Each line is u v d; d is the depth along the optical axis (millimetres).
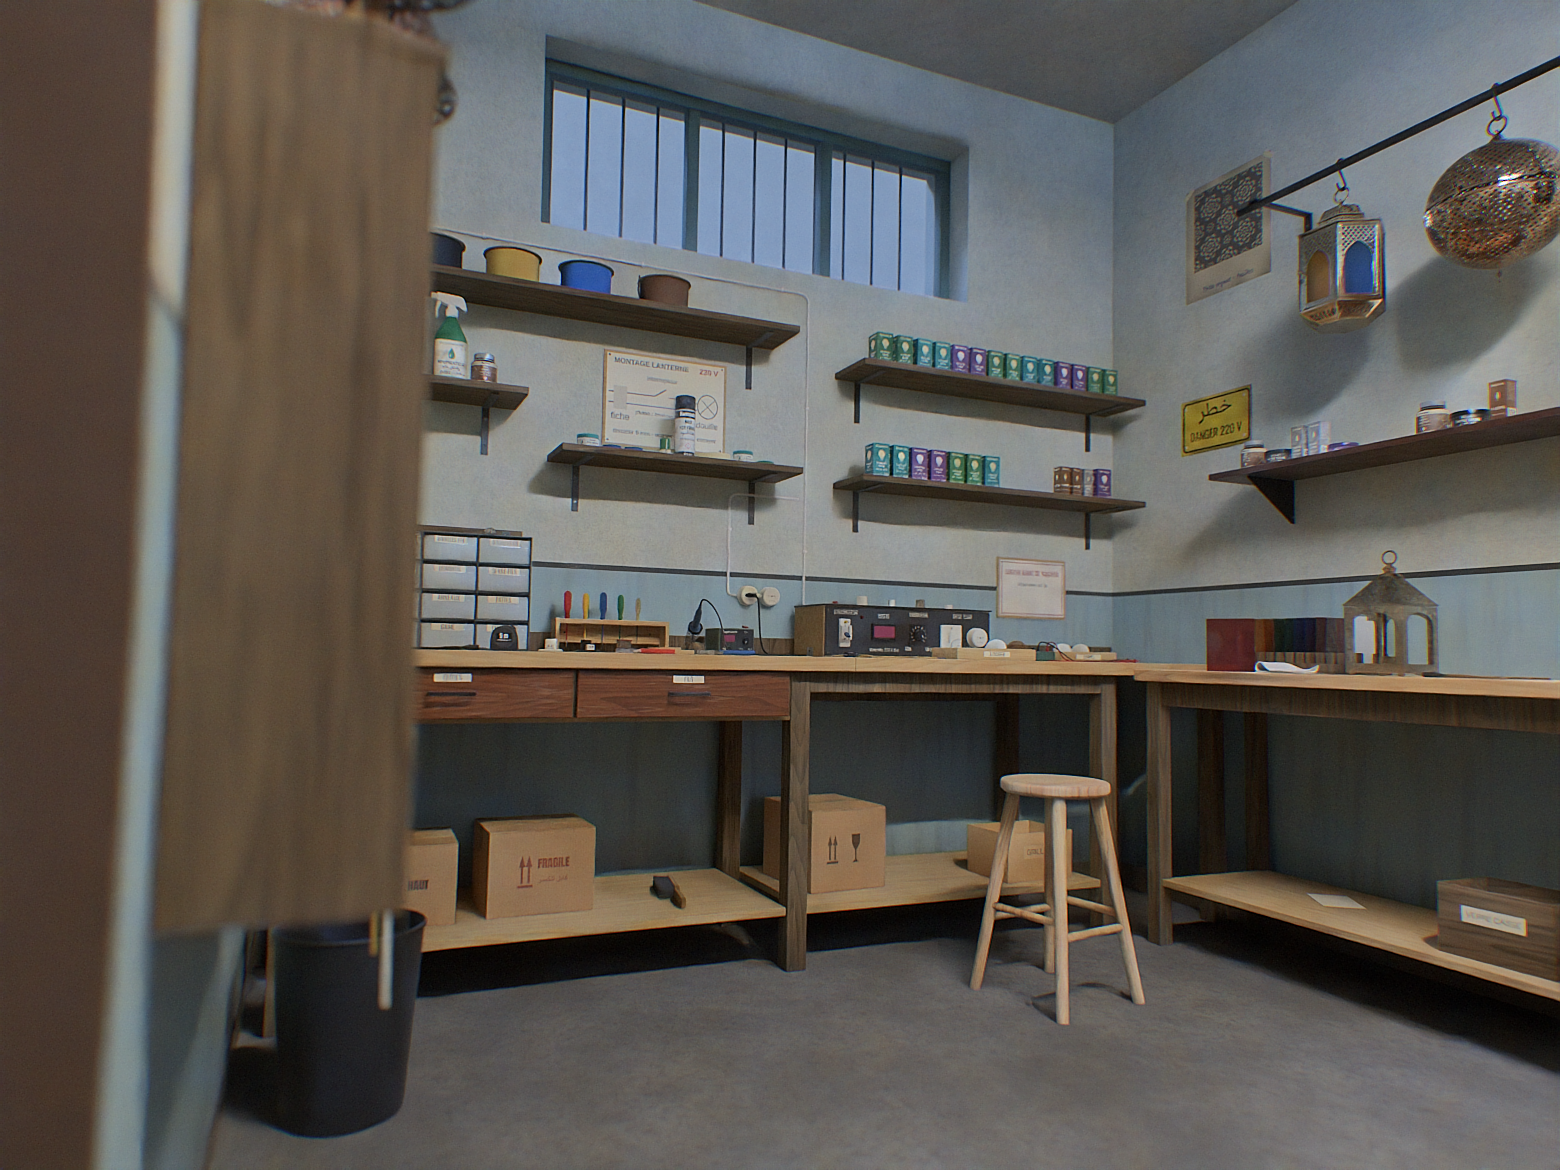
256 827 880
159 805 852
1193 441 3693
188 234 882
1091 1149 1810
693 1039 2276
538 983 2640
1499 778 2715
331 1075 1804
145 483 742
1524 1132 1938
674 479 3314
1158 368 3868
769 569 3437
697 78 3434
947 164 3960
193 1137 1382
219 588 877
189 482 872
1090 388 3835
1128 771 3920
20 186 687
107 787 690
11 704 671
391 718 928
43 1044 670
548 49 3292
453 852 2565
